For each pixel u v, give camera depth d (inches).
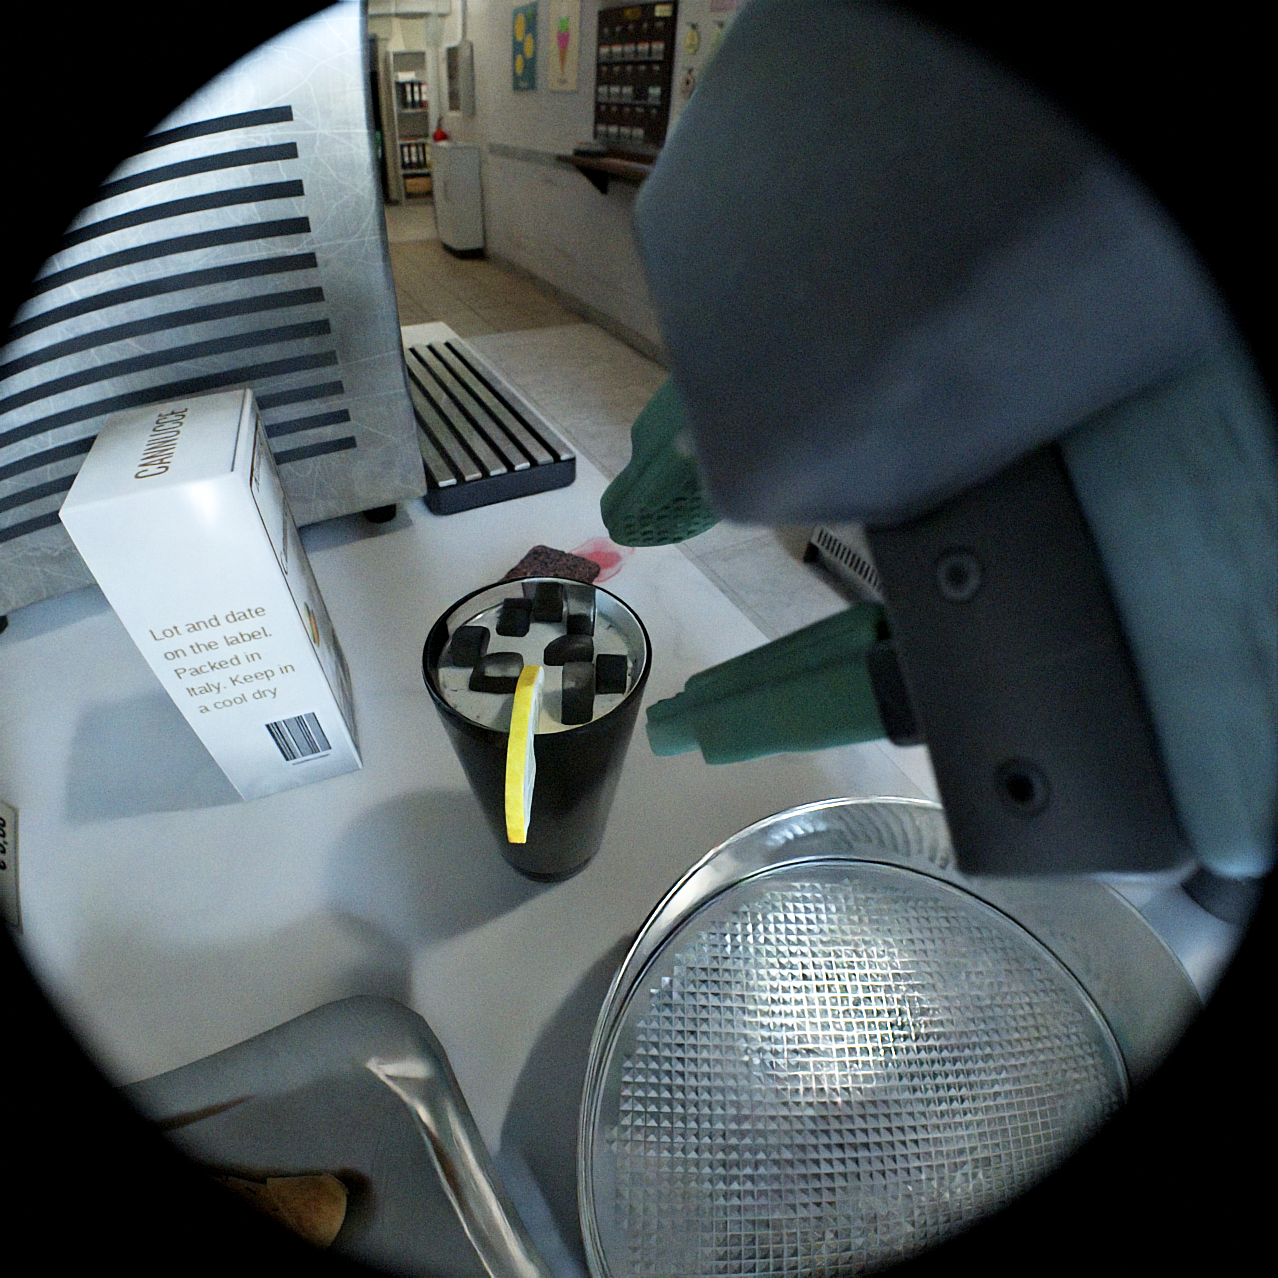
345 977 10.60
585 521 21.94
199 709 10.84
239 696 11.05
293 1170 8.08
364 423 17.55
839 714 2.97
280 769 12.76
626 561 20.35
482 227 197.16
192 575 9.12
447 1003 10.46
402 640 17.02
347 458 17.95
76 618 16.75
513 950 11.26
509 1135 9.01
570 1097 9.51
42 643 15.90
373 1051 9.44
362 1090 9.16
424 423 26.51
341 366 16.18
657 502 4.67
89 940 10.33
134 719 14.33
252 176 12.22
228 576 9.41
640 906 12.05
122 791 12.84
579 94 124.48
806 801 14.04
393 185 288.75
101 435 9.23
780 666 3.40
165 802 12.78
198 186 11.72
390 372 16.99
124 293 12.24
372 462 18.45
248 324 14.26
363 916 11.47
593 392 119.75
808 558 81.59
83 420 13.38
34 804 12.24
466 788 13.75
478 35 154.88
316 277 14.42
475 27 154.69
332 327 15.40
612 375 126.99
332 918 11.38
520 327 147.45
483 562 19.82
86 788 12.77
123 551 8.37
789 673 3.33
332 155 12.81
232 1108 8.58
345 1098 9.03
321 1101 8.94
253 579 9.64
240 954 10.66
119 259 11.70
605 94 115.08
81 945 10.21
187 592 9.27
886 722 2.65
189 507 8.43
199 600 9.45
